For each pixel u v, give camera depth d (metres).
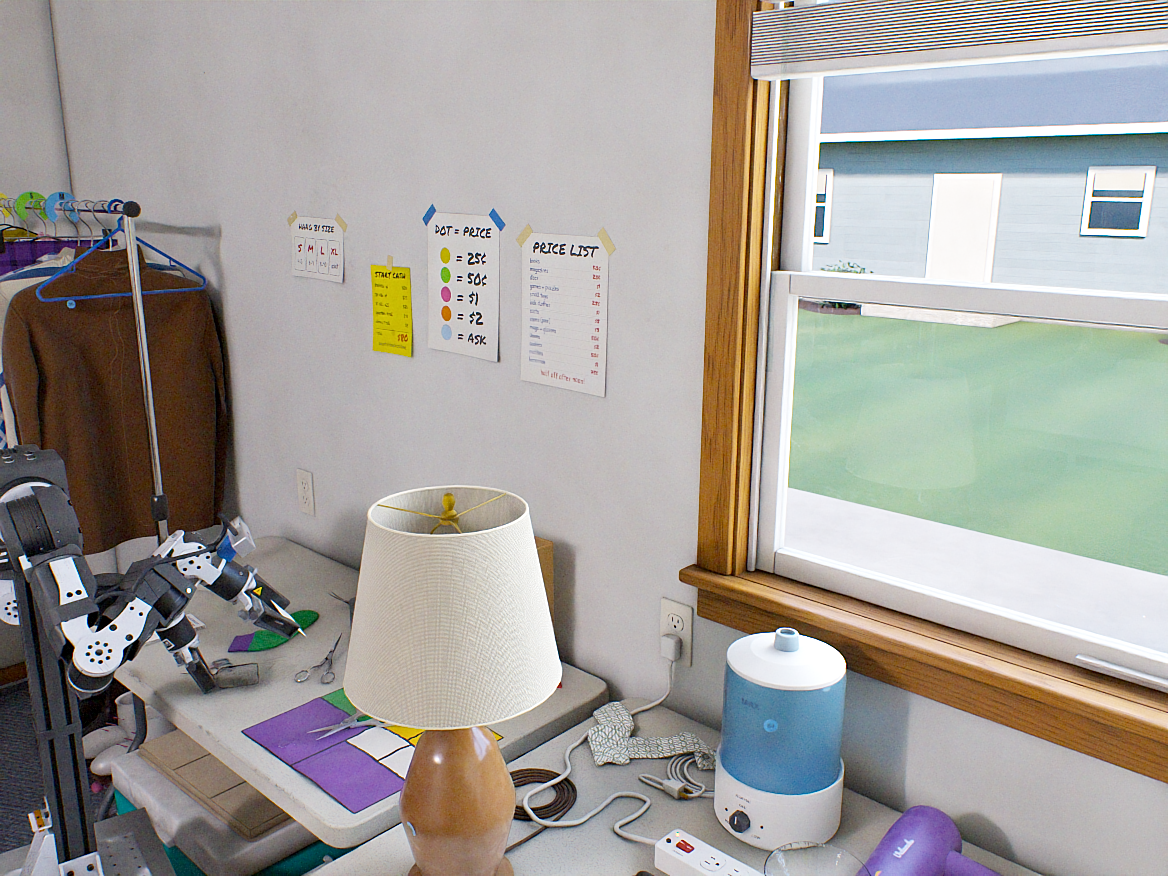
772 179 1.509
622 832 1.427
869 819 1.471
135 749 2.384
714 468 1.623
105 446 2.548
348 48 2.107
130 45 2.776
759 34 1.403
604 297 1.738
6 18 3.011
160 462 2.632
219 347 2.670
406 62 1.988
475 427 2.046
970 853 1.397
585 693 1.832
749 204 1.507
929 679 1.429
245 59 2.388
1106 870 1.318
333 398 2.392
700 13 1.505
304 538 2.609
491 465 2.033
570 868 1.363
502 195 1.869
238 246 2.570
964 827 1.449
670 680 1.773
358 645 1.171
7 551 1.470
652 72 1.585
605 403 1.785
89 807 1.661
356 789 1.535
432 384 2.119
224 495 2.880
